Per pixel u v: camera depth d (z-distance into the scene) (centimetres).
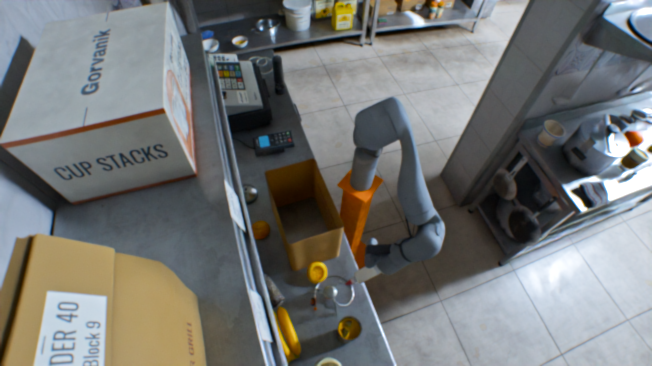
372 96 299.1
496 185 190.7
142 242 47.6
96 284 24.6
